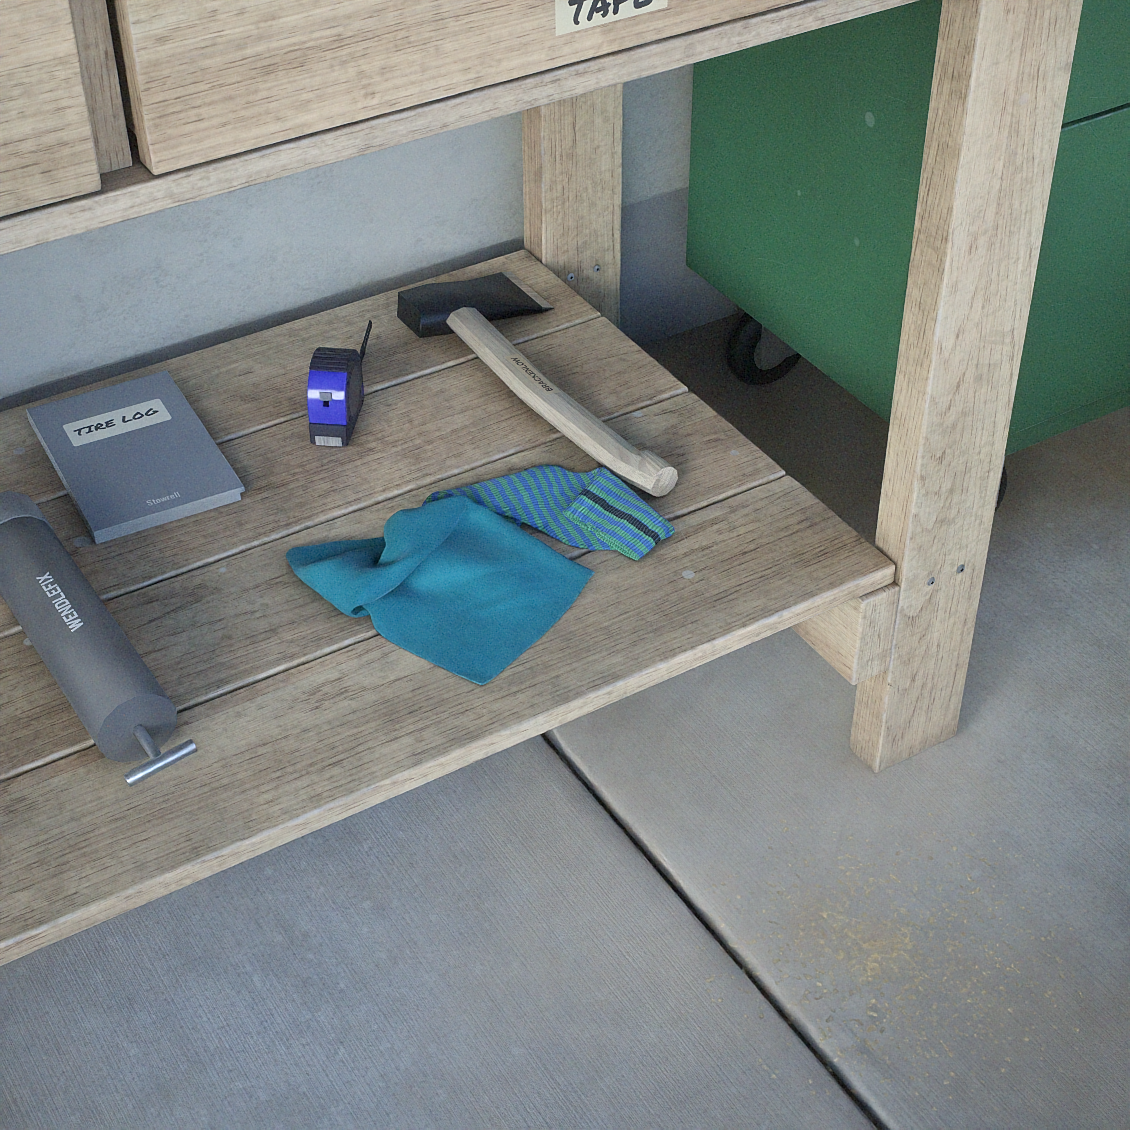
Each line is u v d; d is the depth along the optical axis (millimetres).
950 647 1573
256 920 1502
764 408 2038
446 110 1022
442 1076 1390
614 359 1699
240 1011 1435
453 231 1871
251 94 955
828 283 1787
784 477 1564
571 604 1441
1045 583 1814
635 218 2024
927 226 1310
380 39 977
